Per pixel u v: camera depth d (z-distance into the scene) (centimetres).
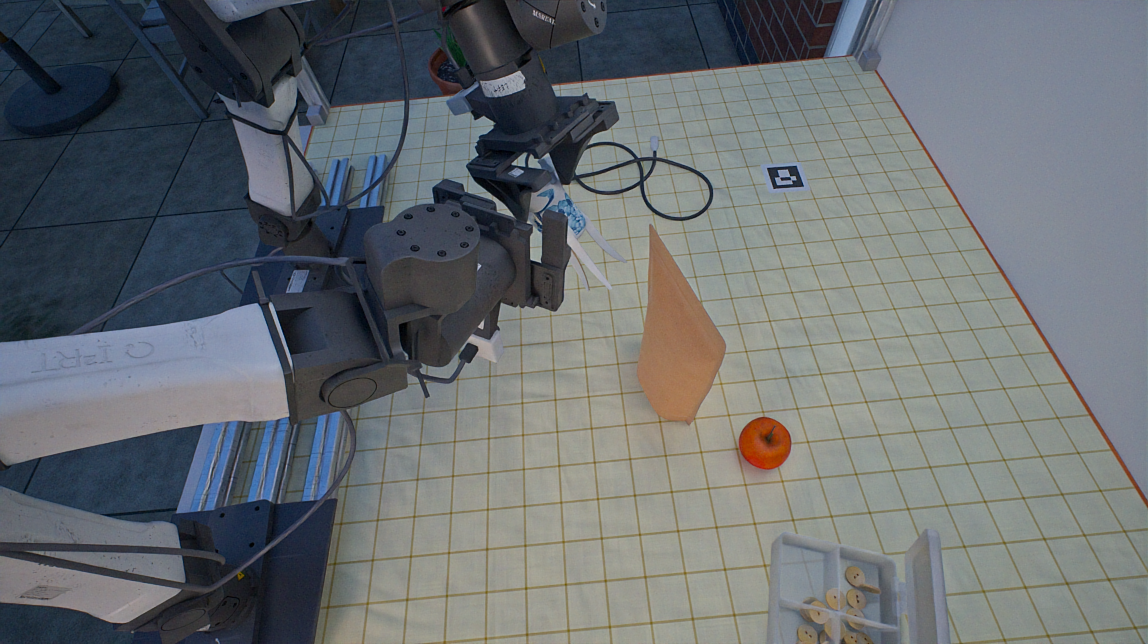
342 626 59.1
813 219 86.3
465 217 36.2
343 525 64.9
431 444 69.7
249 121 56.1
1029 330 73.6
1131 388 61.9
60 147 245.0
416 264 33.3
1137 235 59.6
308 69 101.2
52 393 26.6
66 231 215.8
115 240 211.6
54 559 33.4
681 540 61.8
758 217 87.2
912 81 95.3
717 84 106.2
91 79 260.5
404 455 69.1
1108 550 58.9
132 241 210.8
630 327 77.5
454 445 69.5
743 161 94.3
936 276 79.2
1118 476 62.9
